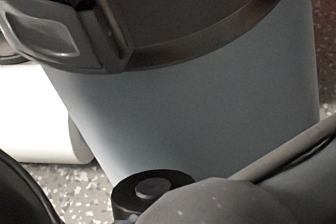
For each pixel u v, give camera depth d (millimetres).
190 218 63
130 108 182
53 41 154
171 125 187
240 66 174
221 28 161
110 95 179
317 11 414
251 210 63
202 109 182
